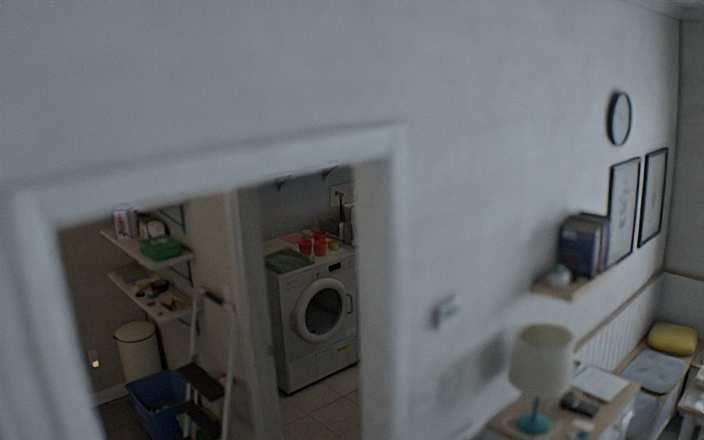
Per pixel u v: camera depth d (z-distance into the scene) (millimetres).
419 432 1918
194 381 2899
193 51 1100
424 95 1590
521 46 1886
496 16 1757
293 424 3660
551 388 1999
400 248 1624
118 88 1010
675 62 3177
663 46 2967
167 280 3396
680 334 3376
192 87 1117
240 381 2952
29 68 884
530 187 2092
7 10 830
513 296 2163
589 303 2754
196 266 3050
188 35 1084
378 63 1448
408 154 1592
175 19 1056
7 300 934
